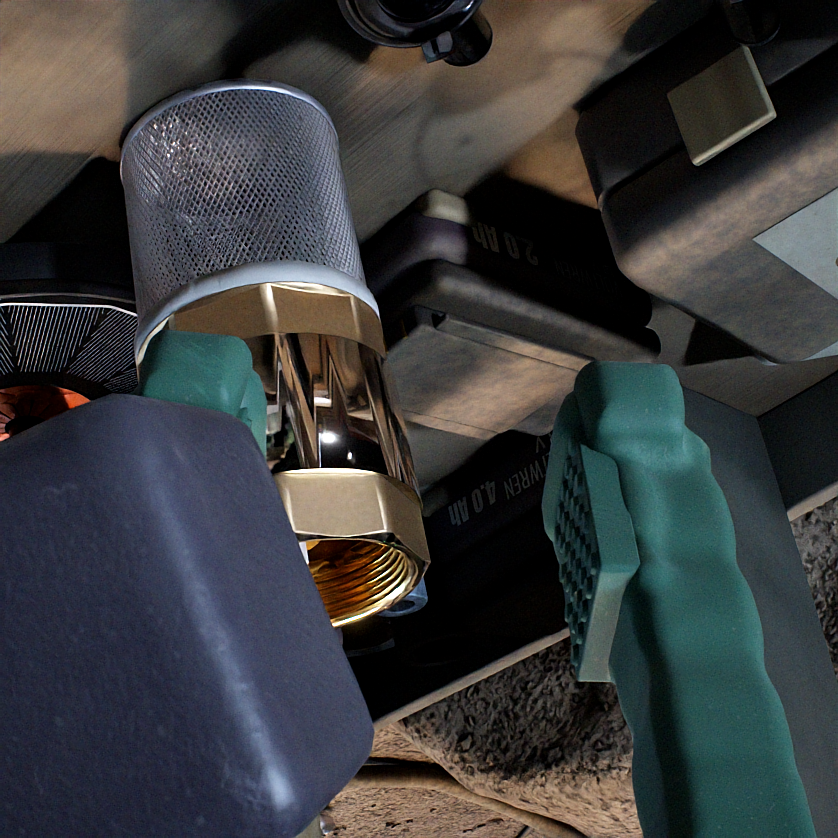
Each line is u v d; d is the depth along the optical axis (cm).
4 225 47.6
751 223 44.3
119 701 7.2
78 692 7.2
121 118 44.4
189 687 7.1
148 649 7.2
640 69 46.7
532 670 89.8
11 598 7.3
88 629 7.2
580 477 21.2
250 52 43.1
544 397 55.3
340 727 8.3
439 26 38.5
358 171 49.1
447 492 70.3
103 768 7.2
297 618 8.4
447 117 47.5
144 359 21.7
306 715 7.7
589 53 46.0
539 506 66.8
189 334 21.8
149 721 7.1
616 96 46.9
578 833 123.3
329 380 39.2
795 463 69.1
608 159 46.6
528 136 49.2
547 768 86.5
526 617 69.9
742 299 48.2
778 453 69.9
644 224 45.0
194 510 7.4
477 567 68.5
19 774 7.2
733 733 17.5
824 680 64.1
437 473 69.7
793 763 17.4
